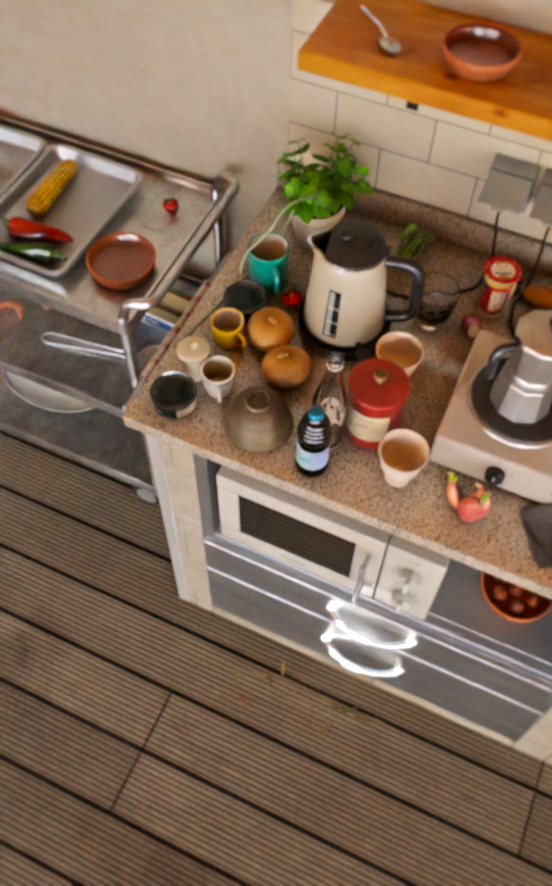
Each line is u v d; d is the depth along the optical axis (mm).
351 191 1698
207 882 1929
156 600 2299
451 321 1676
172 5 1656
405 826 1999
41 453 2548
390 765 2075
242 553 1845
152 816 2003
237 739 2102
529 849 1977
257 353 1625
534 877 1946
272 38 1618
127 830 1987
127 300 1677
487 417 1449
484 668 1745
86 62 1864
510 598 1759
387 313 1601
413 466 1451
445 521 1434
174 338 1757
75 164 1973
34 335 2167
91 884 1925
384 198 1776
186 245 1857
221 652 2222
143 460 2362
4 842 1991
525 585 1394
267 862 1953
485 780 2057
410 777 2059
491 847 1977
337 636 1961
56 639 2234
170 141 1940
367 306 1527
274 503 1610
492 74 1297
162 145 1961
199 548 1966
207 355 1621
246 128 1816
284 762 2074
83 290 1801
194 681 2179
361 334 1577
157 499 2403
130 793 2030
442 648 1757
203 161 1945
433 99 1319
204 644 2234
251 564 1846
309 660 2213
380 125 1655
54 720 2120
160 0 1659
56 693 2157
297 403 1563
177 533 1954
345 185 1610
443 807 2023
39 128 2096
